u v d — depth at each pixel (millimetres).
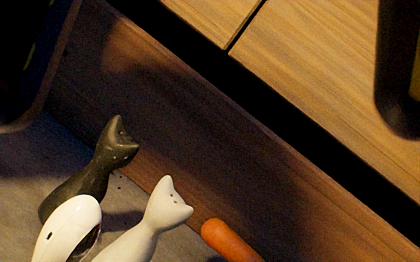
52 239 391
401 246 639
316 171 646
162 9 782
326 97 653
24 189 571
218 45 670
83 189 535
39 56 68
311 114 661
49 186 599
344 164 771
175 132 674
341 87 647
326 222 653
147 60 664
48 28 70
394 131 55
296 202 657
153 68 664
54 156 646
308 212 656
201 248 676
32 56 67
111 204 639
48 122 693
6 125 66
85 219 391
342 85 646
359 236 648
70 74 690
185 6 669
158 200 495
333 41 638
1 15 62
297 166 648
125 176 701
